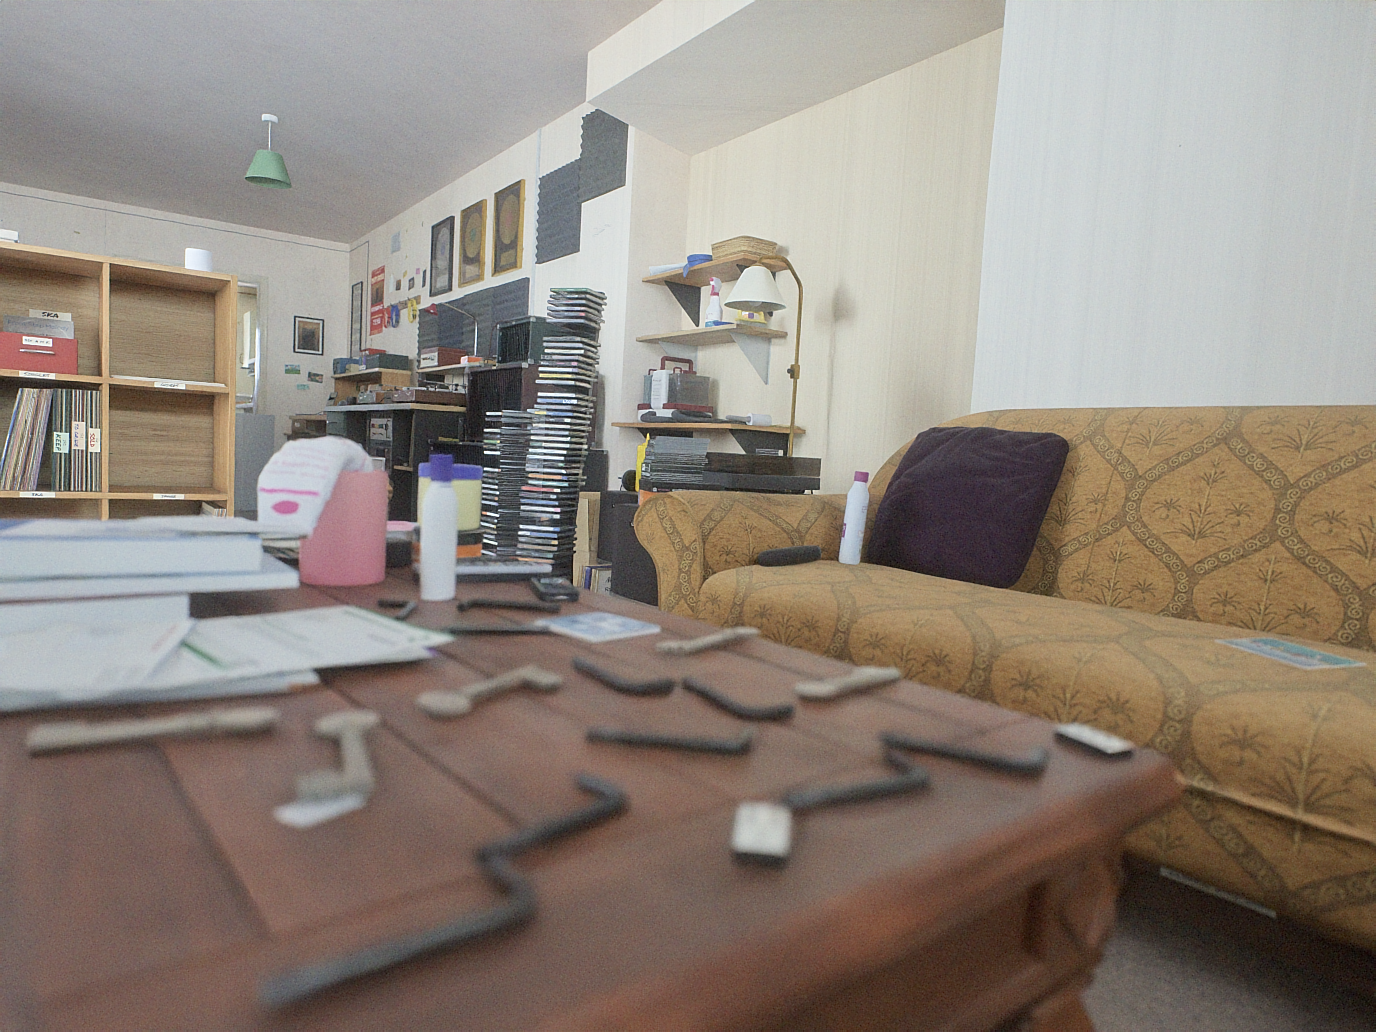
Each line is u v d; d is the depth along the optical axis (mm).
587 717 643
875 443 3513
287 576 906
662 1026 327
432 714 628
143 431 3096
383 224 7747
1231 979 1143
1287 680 1083
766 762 570
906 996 505
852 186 3616
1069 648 1251
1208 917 1263
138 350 3064
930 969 519
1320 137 1970
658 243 4484
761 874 416
